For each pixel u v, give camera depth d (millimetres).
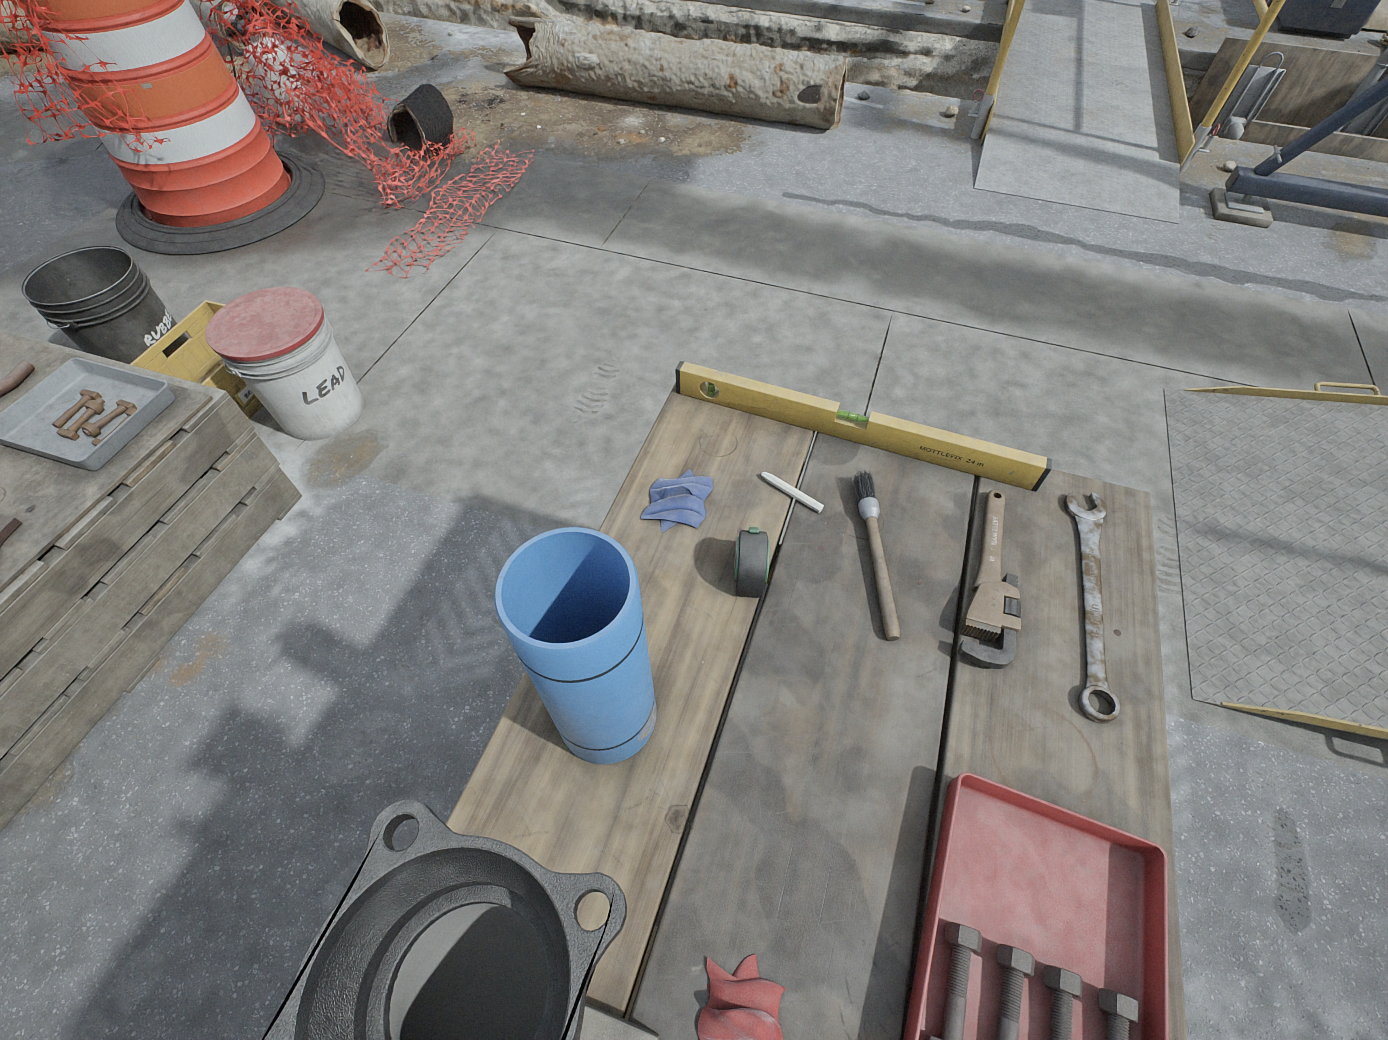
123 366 1744
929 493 1041
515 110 3496
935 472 1066
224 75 2615
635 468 1067
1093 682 854
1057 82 3603
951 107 3459
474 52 3921
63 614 1460
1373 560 1813
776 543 988
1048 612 922
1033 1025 654
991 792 766
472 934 509
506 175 3096
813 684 860
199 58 2495
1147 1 4348
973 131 3340
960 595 961
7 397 1659
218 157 2652
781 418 1120
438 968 503
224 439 1726
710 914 711
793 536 993
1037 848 745
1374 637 1690
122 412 1616
